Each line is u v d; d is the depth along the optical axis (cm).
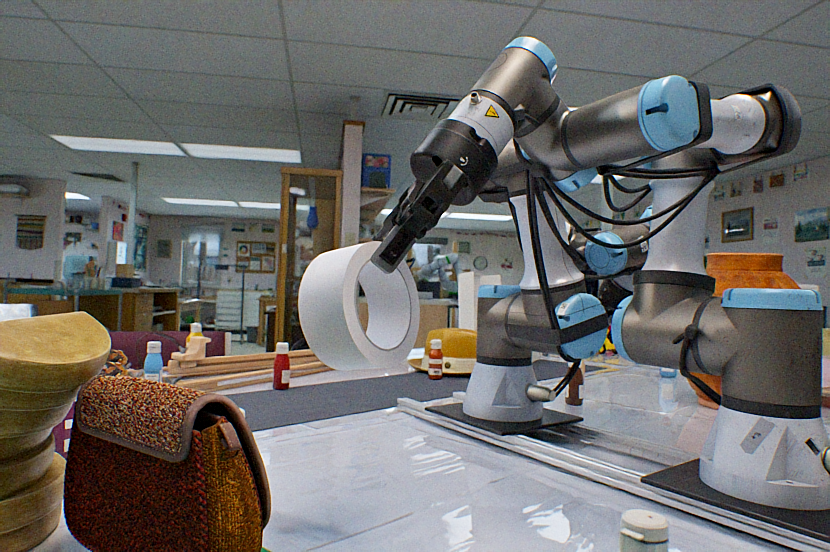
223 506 34.1
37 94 389.4
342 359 43.3
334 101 391.5
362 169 392.4
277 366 113.2
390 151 529.8
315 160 576.9
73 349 41.5
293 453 71.2
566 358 72.2
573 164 55.1
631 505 56.5
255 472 38.1
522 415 80.4
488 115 50.6
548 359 183.0
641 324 64.0
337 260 43.2
